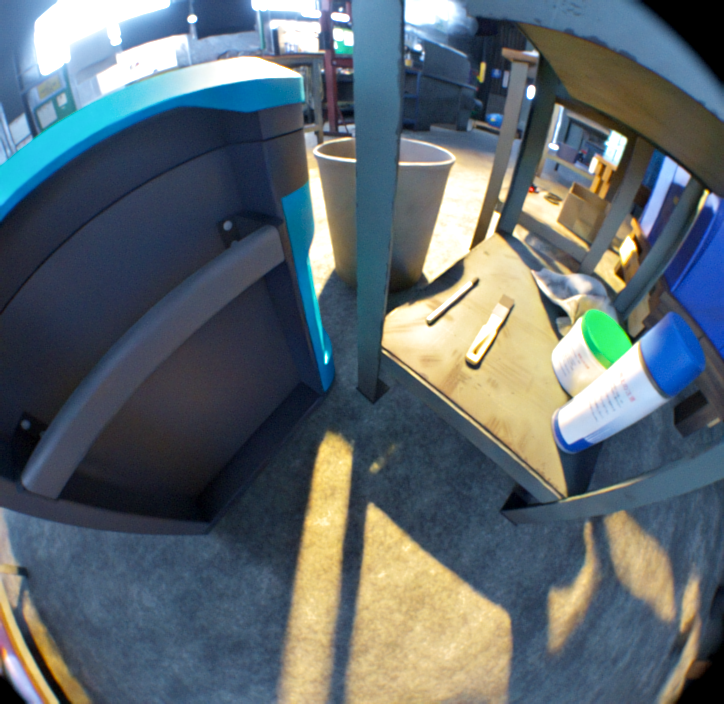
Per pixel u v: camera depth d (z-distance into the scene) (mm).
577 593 247
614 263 824
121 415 193
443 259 725
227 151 155
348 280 642
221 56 1442
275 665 228
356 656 245
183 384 253
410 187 390
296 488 405
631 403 153
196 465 333
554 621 228
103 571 271
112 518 162
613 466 372
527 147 352
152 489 264
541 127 294
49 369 112
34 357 97
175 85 66
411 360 337
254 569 328
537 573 293
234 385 332
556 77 180
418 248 536
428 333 361
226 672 205
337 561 340
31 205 54
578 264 770
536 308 391
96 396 112
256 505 388
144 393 211
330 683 212
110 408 125
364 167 169
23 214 51
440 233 812
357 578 324
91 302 129
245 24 721
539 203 598
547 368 325
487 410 296
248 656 233
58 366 119
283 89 110
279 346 375
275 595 305
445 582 311
